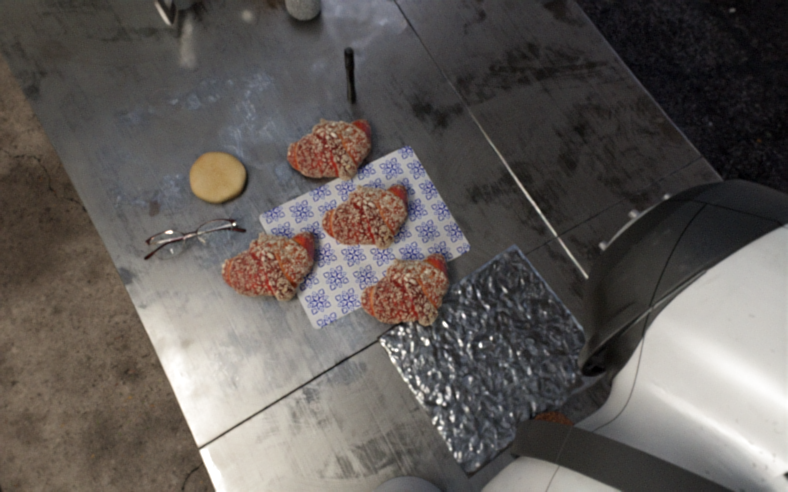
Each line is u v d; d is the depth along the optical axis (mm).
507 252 834
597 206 860
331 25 943
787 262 212
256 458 741
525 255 835
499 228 845
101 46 915
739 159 1909
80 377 1646
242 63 916
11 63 899
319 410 760
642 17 2065
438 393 771
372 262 821
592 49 942
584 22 957
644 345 230
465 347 790
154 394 1636
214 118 886
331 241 829
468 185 865
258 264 768
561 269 829
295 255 779
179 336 784
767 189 242
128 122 878
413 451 749
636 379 231
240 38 929
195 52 919
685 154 890
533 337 798
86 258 1748
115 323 1692
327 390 768
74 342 1674
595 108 910
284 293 769
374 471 740
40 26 920
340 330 792
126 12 935
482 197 860
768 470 201
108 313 1701
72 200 1801
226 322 791
